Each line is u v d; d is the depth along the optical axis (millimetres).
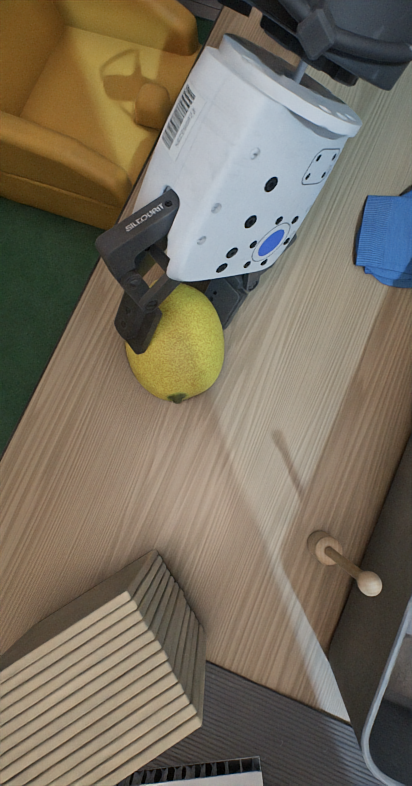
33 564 315
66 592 312
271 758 289
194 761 289
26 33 580
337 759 288
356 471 323
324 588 310
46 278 660
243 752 290
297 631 305
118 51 616
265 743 290
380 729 247
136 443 329
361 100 377
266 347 341
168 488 323
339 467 324
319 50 141
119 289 351
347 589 309
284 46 161
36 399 336
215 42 390
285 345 341
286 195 210
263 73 159
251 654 303
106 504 322
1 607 311
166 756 290
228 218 198
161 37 593
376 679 219
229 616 307
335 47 142
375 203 355
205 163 177
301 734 291
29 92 608
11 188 636
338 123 170
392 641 219
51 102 606
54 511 321
